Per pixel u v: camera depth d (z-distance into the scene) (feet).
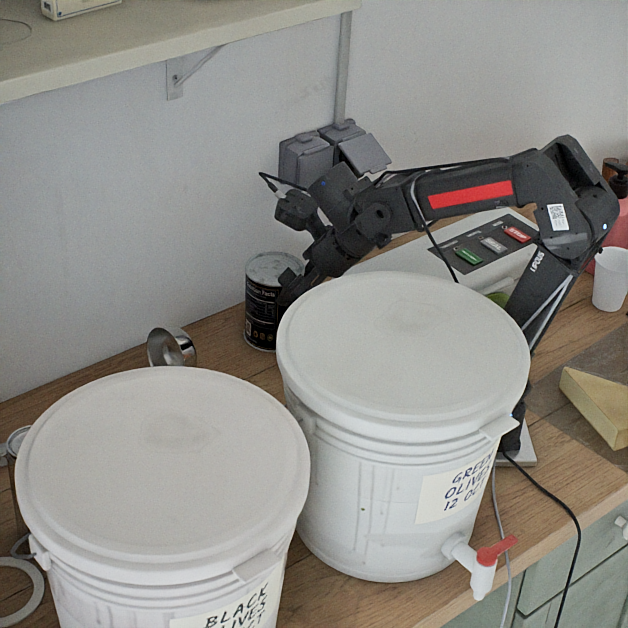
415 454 3.854
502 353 4.058
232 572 3.332
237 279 5.663
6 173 4.489
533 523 4.615
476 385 3.907
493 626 5.248
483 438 3.941
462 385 3.903
